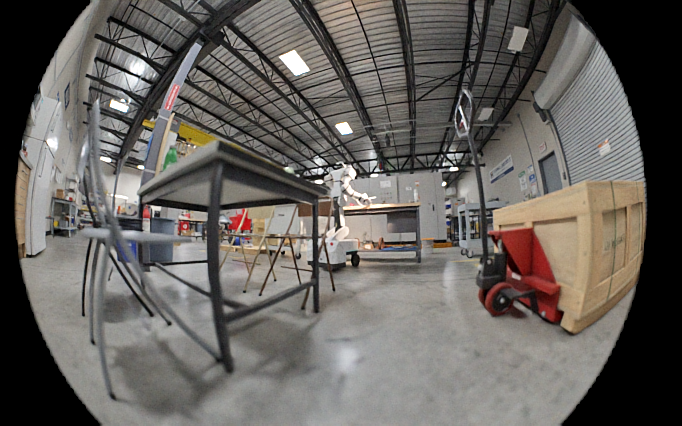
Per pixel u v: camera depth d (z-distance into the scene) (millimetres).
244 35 2499
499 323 557
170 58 2414
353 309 1060
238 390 342
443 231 4259
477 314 720
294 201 1165
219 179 500
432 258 2776
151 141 1406
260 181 683
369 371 478
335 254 2201
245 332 713
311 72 3876
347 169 2612
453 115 5123
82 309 238
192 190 900
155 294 326
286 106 5218
